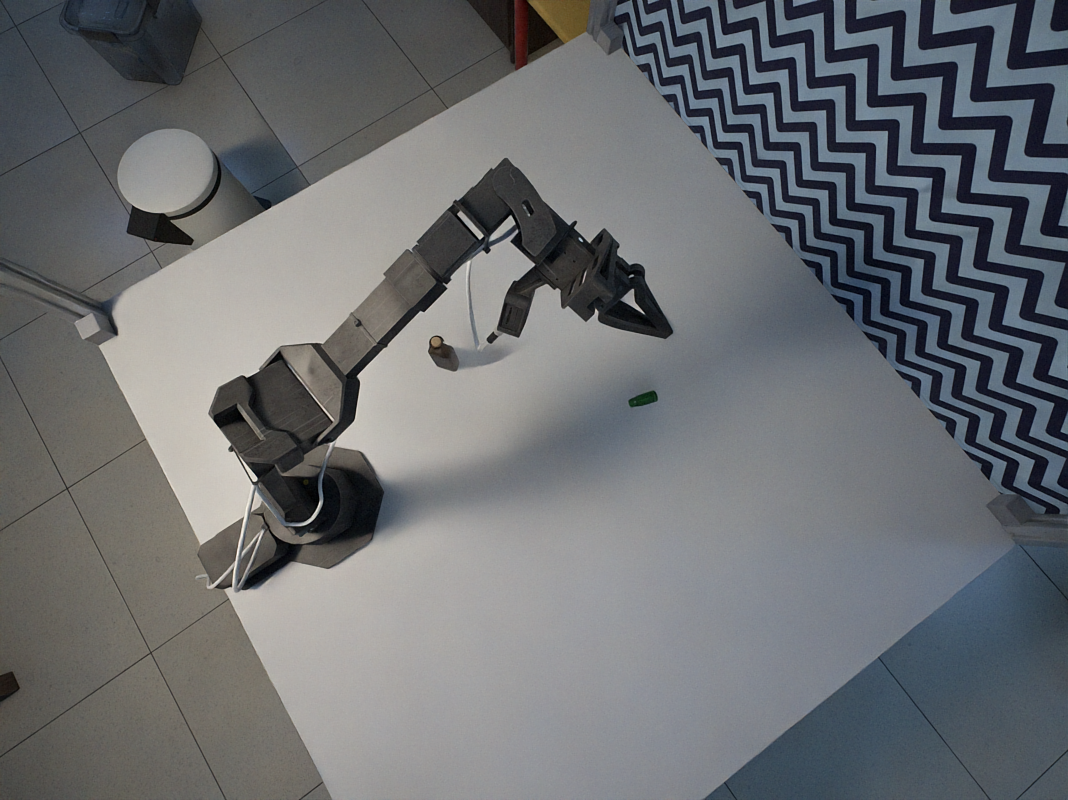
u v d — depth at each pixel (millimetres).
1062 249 590
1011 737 1430
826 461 872
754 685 797
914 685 1457
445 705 789
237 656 1465
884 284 826
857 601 824
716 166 994
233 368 902
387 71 1893
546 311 928
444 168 990
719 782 769
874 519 852
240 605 819
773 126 838
